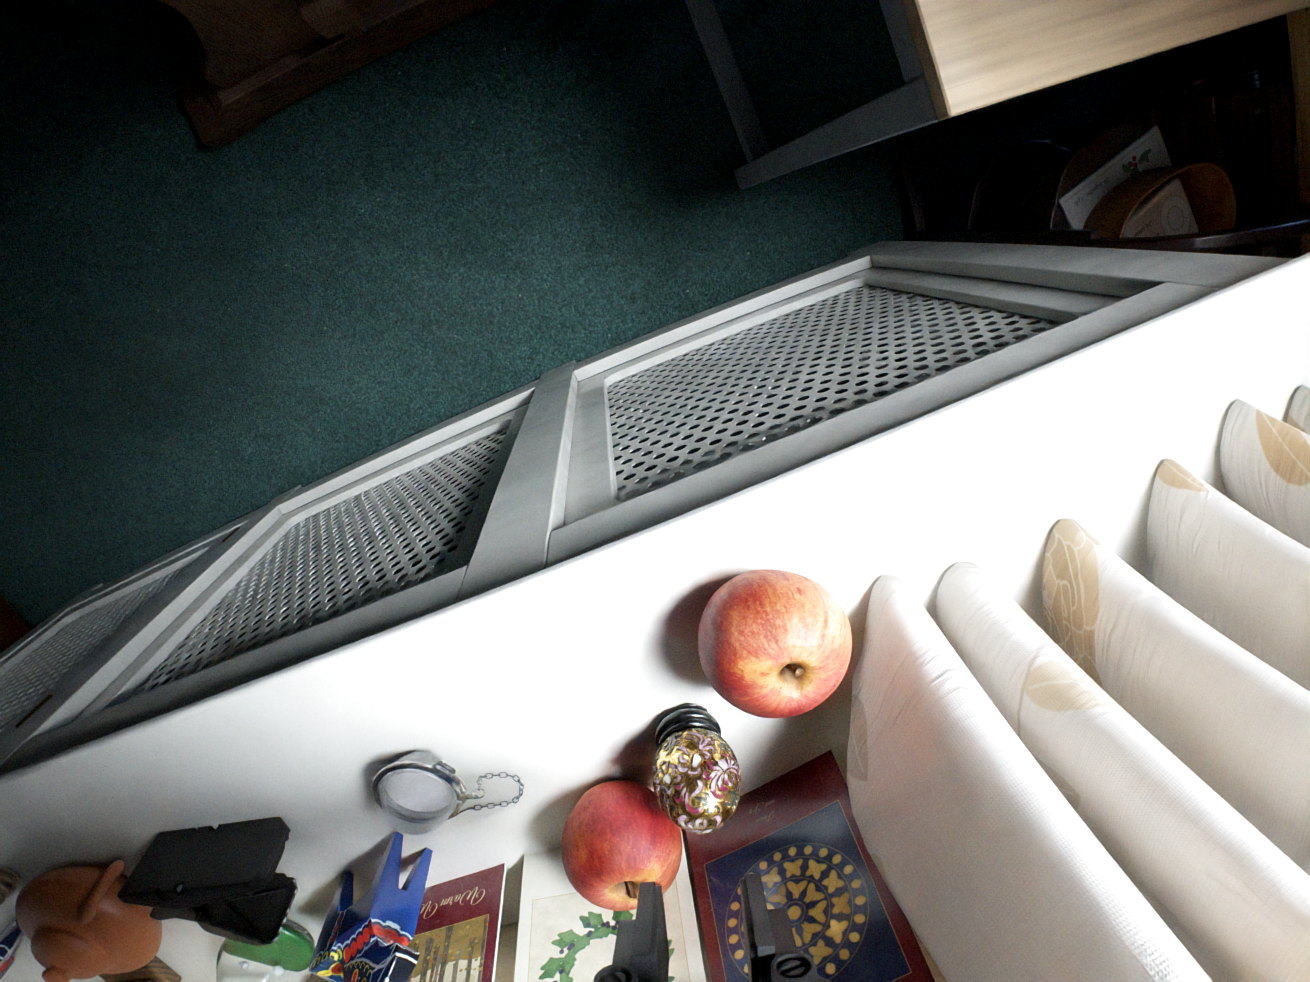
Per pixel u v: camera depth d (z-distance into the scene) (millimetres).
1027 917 162
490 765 339
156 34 709
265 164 796
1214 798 163
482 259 885
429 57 771
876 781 257
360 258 863
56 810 330
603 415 659
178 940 388
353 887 373
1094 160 598
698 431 539
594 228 885
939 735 230
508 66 788
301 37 627
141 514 966
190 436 928
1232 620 272
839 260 894
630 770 349
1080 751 213
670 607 310
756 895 174
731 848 337
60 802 328
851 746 295
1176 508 296
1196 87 649
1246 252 638
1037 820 175
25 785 320
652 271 916
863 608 322
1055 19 310
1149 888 197
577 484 499
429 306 901
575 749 339
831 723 351
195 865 312
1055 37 314
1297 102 508
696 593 308
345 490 864
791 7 790
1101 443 302
